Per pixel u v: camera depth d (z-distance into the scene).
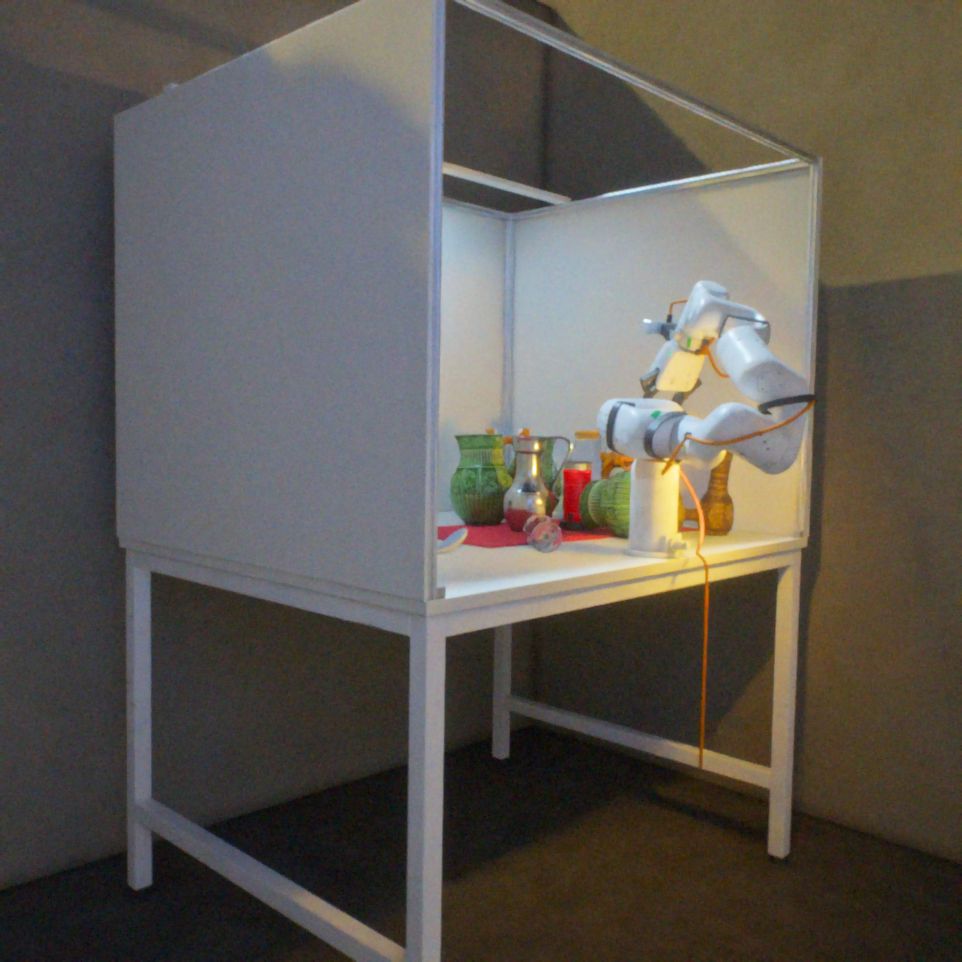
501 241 2.896
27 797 2.159
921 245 2.364
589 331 2.723
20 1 2.055
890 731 2.456
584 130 3.113
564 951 1.924
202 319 1.793
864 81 2.453
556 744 3.162
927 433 2.367
